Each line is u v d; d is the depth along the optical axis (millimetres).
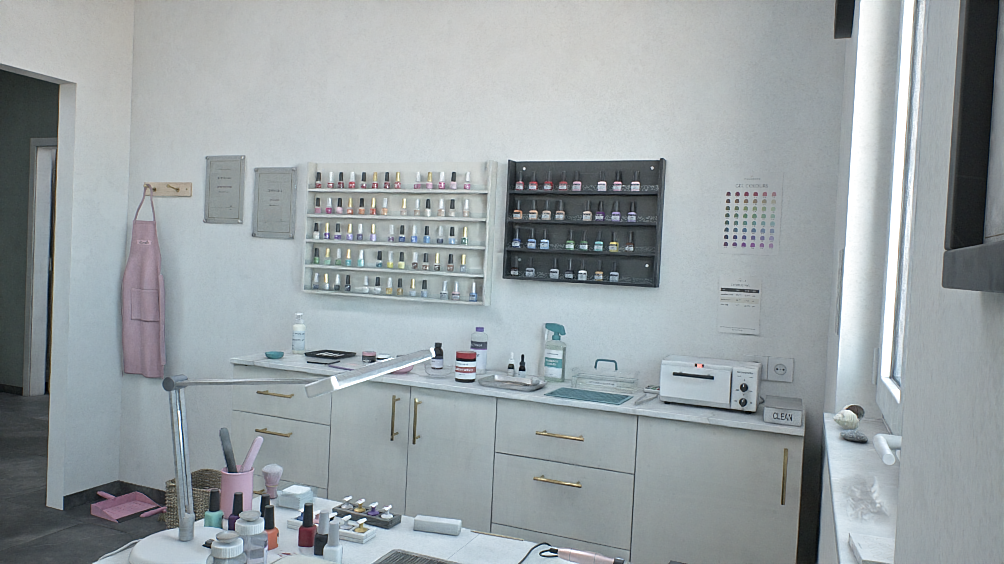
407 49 3164
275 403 2942
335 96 3313
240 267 3536
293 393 2906
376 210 3224
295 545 1371
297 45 3394
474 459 2594
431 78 3118
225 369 3577
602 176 2785
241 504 1415
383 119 3214
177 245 3696
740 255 2628
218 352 3594
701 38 2677
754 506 2225
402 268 3139
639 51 2767
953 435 382
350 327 3288
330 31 3321
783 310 2573
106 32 3663
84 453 3681
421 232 3135
